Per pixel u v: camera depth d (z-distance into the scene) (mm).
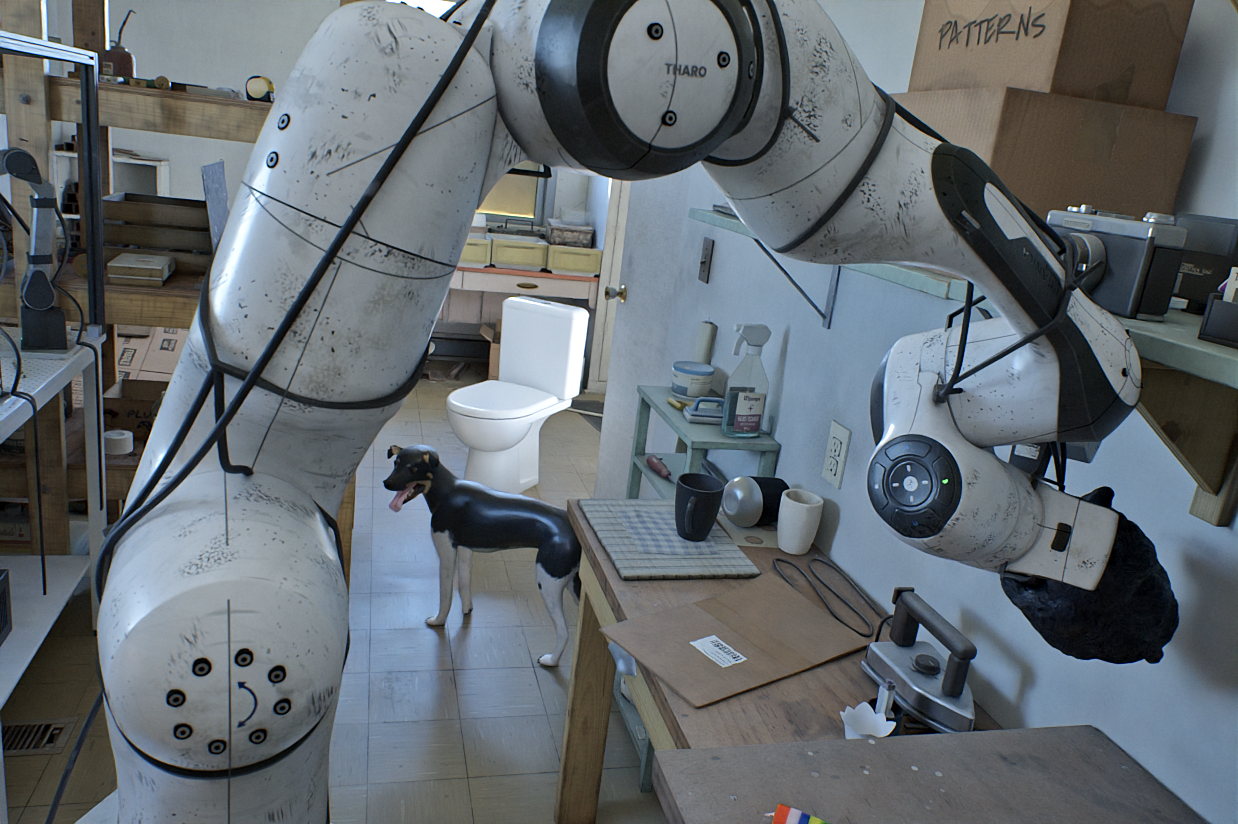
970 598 1359
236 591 381
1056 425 633
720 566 1630
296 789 489
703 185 2550
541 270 5475
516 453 3840
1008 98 935
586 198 5906
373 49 406
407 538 3358
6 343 2094
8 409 1728
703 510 1680
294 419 448
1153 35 977
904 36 1600
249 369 421
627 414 3465
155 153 5198
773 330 2065
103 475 2422
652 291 3262
